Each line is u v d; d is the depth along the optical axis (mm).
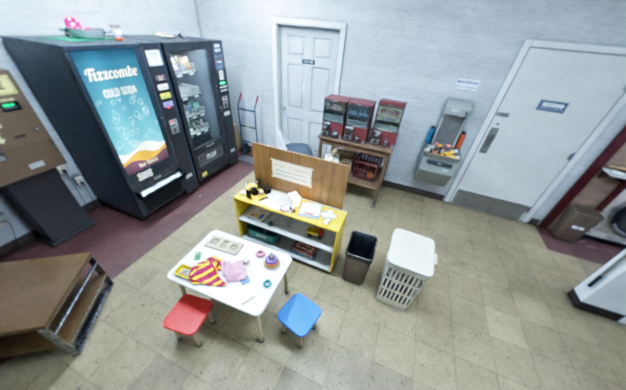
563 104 2549
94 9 2467
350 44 3006
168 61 2499
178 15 3286
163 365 1714
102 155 2351
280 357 1807
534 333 2094
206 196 3336
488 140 2993
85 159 2530
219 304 2105
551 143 2771
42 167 2152
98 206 2915
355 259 2122
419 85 2963
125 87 2197
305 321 1762
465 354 1916
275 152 2212
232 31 3480
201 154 3302
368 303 2212
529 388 1759
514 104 2707
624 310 2167
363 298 2249
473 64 2661
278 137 3240
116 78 2112
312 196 2332
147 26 2968
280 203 2298
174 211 3040
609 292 2131
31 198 2222
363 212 3296
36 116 2028
